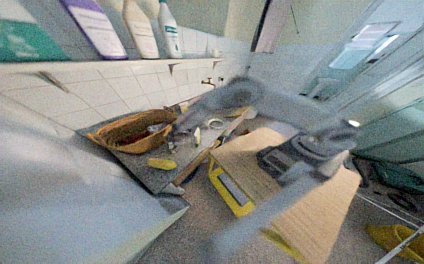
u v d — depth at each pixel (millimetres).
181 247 768
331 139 252
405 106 1277
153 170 490
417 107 1169
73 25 360
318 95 3528
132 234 178
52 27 334
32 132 254
